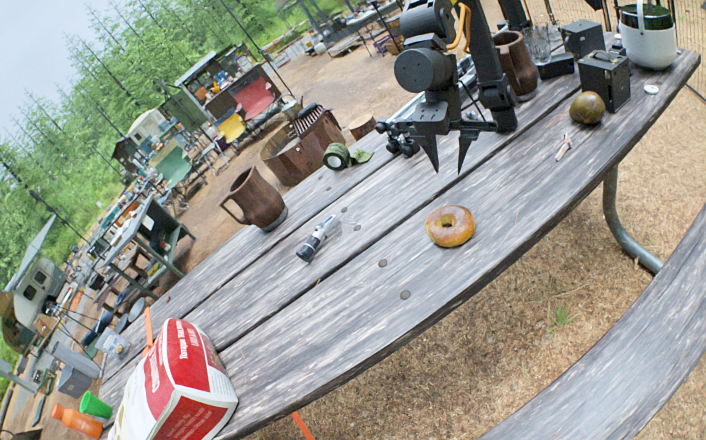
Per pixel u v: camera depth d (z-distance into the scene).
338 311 0.606
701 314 0.384
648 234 0.913
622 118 0.483
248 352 0.663
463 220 0.542
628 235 0.920
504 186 0.574
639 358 0.448
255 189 0.871
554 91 0.665
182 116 4.900
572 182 0.483
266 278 0.808
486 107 0.639
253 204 0.884
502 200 0.556
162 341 0.595
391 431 1.077
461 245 0.547
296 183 2.875
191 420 0.506
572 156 0.516
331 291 0.652
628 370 0.451
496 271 0.492
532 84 0.660
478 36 0.521
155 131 9.842
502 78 0.564
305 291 0.710
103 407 0.785
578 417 0.466
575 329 0.926
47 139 21.813
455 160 0.707
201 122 5.079
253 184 0.866
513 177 0.574
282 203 0.946
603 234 1.057
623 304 0.852
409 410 1.100
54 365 4.032
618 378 0.457
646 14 0.391
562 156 0.531
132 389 0.586
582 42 0.631
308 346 0.587
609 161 0.456
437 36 0.362
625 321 0.514
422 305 0.514
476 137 0.433
